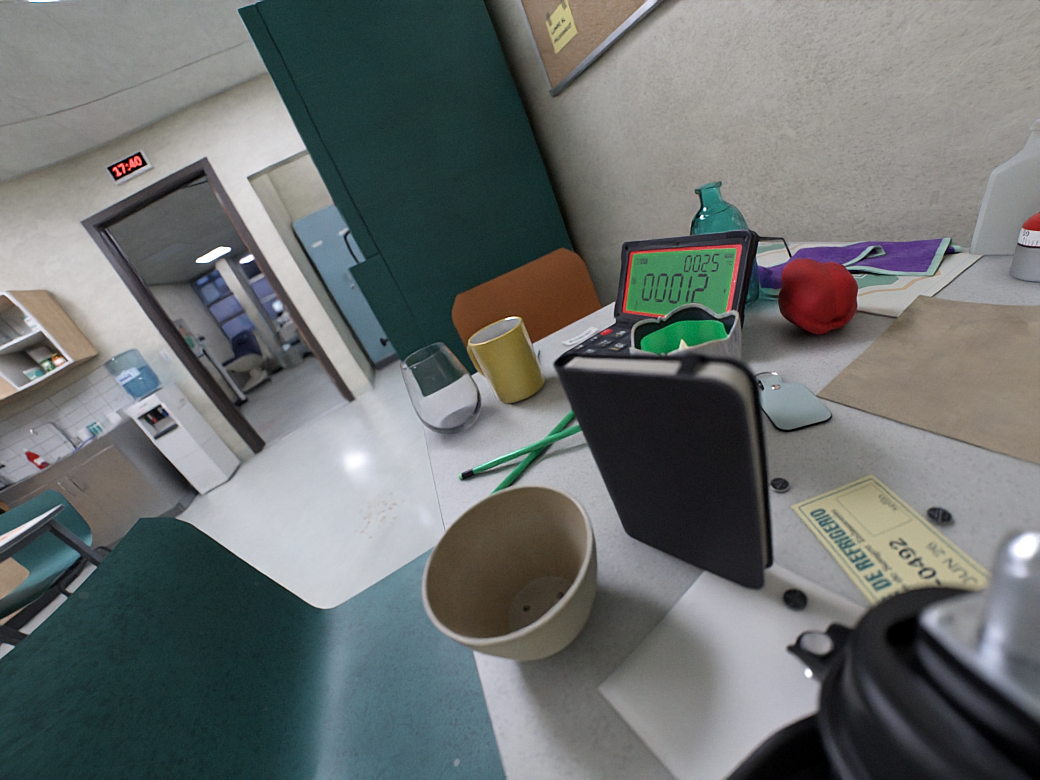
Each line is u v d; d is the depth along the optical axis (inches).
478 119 45.20
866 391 10.49
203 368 119.04
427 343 52.69
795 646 5.49
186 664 15.50
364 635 23.62
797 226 25.37
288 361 303.37
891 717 2.57
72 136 78.68
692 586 7.97
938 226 17.22
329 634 23.93
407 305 50.03
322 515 74.34
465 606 8.24
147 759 11.83
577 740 6.23
